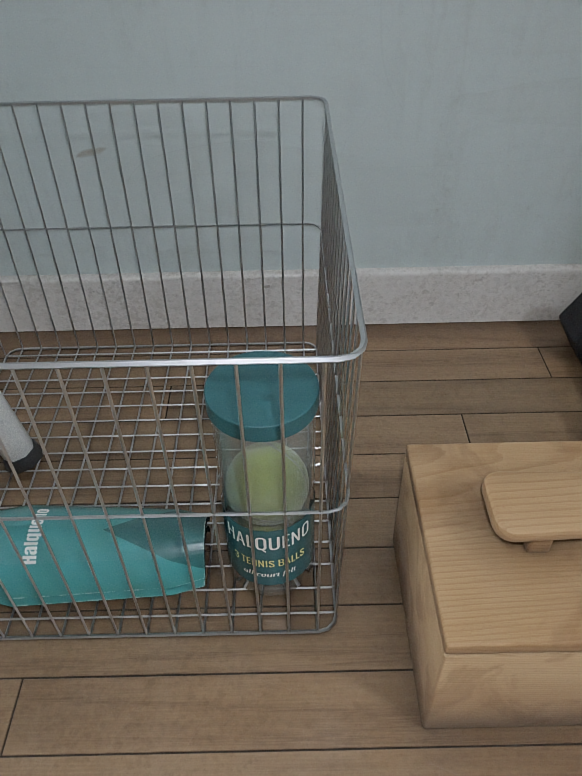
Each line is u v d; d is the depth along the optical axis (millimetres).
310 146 717
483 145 719
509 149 723
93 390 779
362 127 704
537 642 410
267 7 628
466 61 662
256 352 486
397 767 474
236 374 353
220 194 752
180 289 825
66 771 476
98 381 791
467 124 704
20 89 674
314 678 523
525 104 691
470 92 682
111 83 671
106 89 675
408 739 488
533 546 452
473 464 518
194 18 633
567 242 800
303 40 647
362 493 659
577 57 661
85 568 553
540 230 788
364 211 769
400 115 697
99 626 558
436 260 814
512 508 445
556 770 471
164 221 773
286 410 440
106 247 795
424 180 745
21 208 760
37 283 816
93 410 754
